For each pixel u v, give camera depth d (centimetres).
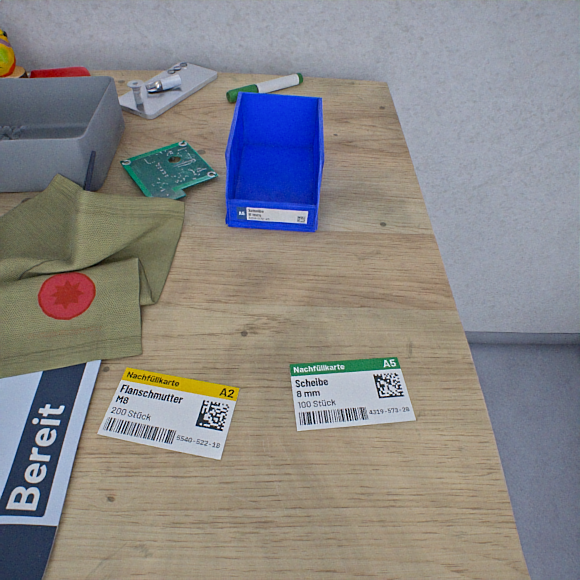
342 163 56.9
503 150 86.7
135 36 68.7
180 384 35.7
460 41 69.5
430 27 67.8
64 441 31.8
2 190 49.0
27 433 31.9
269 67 73.5
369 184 54.4
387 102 67.9
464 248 110.0
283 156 56.4
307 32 68.9
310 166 55.4
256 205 45.4
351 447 33.4
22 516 28.2
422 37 69.2
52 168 47.1
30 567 26.5
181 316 40.1
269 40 69.9
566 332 143.4
